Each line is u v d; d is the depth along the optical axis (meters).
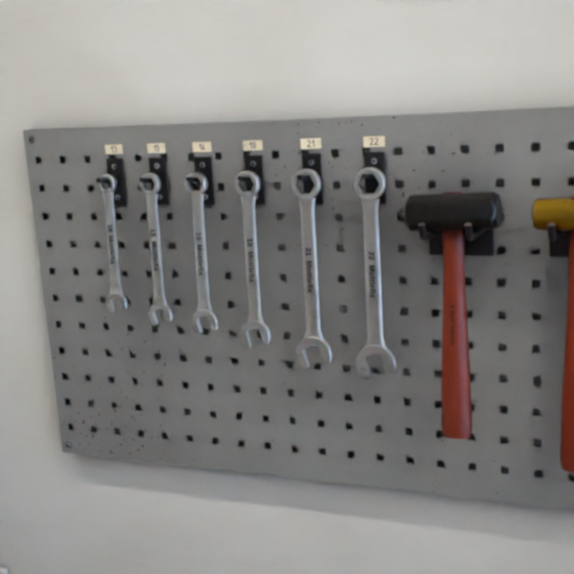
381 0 1.109
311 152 1.162
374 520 1.268
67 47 1.279
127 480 1.407
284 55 1.168
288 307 1.244
